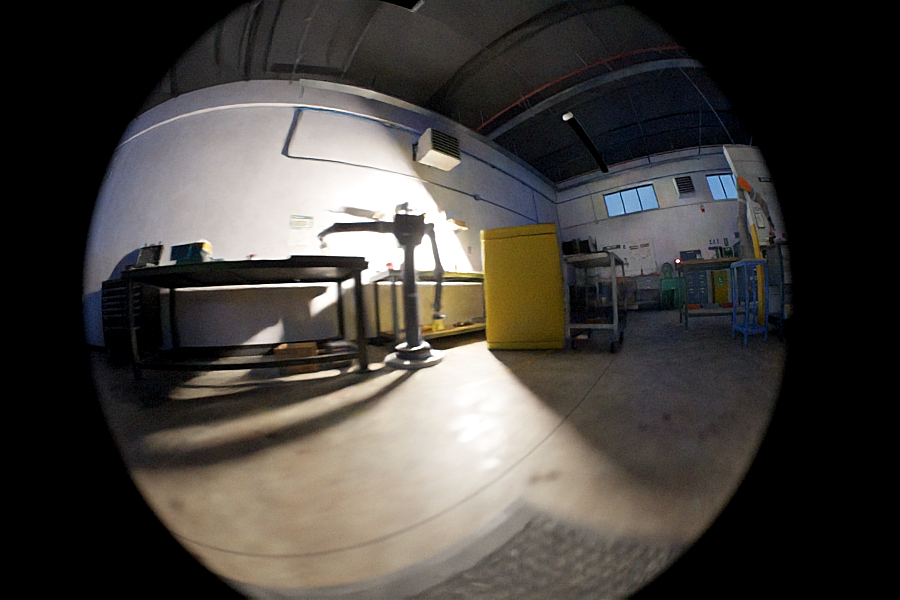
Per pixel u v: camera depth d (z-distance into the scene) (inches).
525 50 67.20
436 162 123.42
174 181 42.85
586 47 46.57
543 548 8.19
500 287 86.55
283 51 44.82
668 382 28.41
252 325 77.85
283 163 83.90
